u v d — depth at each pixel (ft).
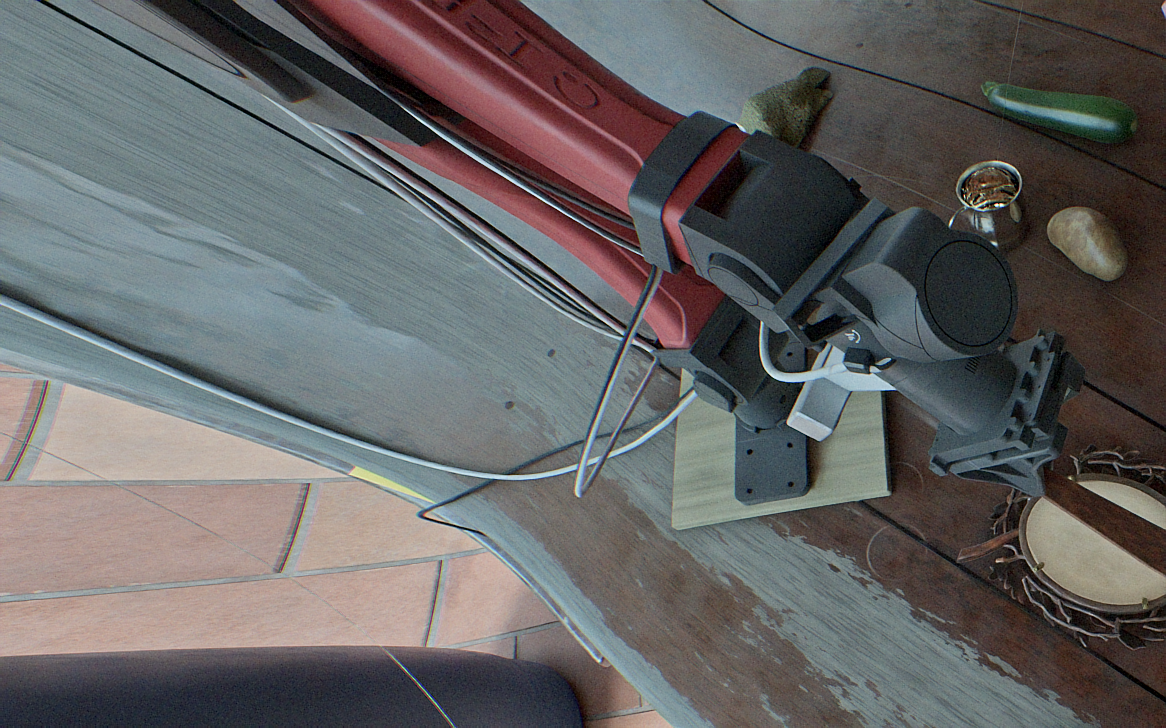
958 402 1.387
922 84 2.762
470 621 4.783
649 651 2.094
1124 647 2.083
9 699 3.010
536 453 2.306
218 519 5.032
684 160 1.027
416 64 1.033
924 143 2.648
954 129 2.666
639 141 1.020
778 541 2.190
